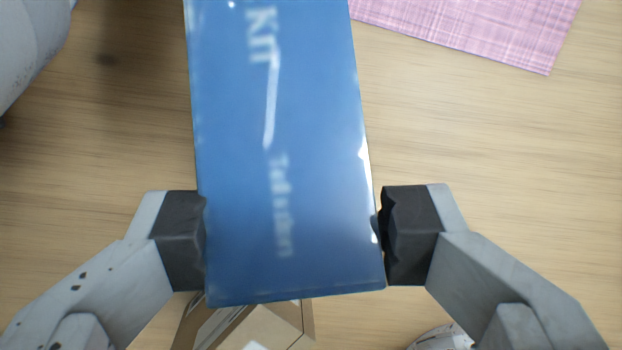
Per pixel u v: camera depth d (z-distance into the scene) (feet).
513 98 1.157
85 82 1.081
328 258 0.281
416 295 1.355
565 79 1.147
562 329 0.196
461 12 1.067
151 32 1.050
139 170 1.167
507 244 1.310
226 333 0.867
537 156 1.218
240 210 0.288
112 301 0.239
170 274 0.280
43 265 1.247
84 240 1.228
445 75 1.126
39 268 1.250
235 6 0.310
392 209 0.274
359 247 0.282
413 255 0.271
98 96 1.095
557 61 1.130
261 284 0.280
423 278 0.286
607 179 1.254
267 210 0.287
